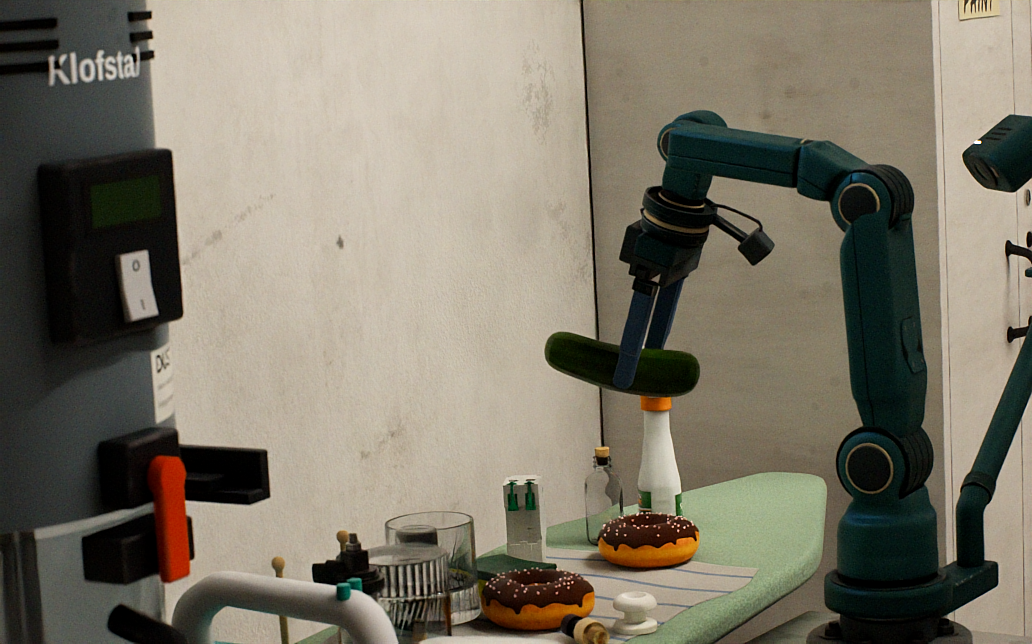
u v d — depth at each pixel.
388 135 2.573
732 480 2.806
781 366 2.897
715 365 2.940
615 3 2.930
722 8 2.863
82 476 1.604
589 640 2.126
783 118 2.847
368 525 2.558
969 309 2.881
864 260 2.055
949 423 2.825
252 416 2.365
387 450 2.588
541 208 2.880
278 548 2.410
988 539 2.973
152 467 1.618
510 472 2.829
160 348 1.682
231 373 2.332
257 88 2.358
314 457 2.464
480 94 2.745
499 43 2.780
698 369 2.275
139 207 1.620
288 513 2.424
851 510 2.099
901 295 2.069
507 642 2.086
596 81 2.958
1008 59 2.998
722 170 2.120
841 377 2.862
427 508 2.664
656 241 2.204
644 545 2.394
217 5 2.295
